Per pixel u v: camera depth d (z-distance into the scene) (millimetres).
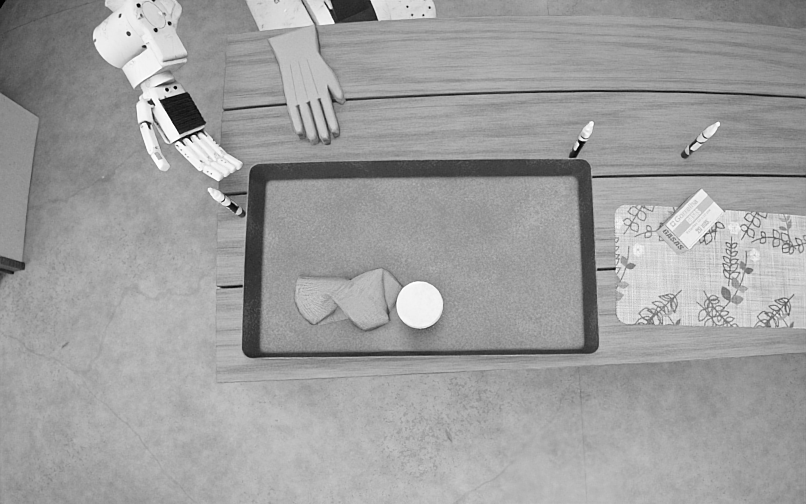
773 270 849
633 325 839
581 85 884
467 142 871
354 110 876
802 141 878
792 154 875
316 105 846
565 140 872
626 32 897
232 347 831
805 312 842
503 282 842
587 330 819
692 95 885
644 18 901
